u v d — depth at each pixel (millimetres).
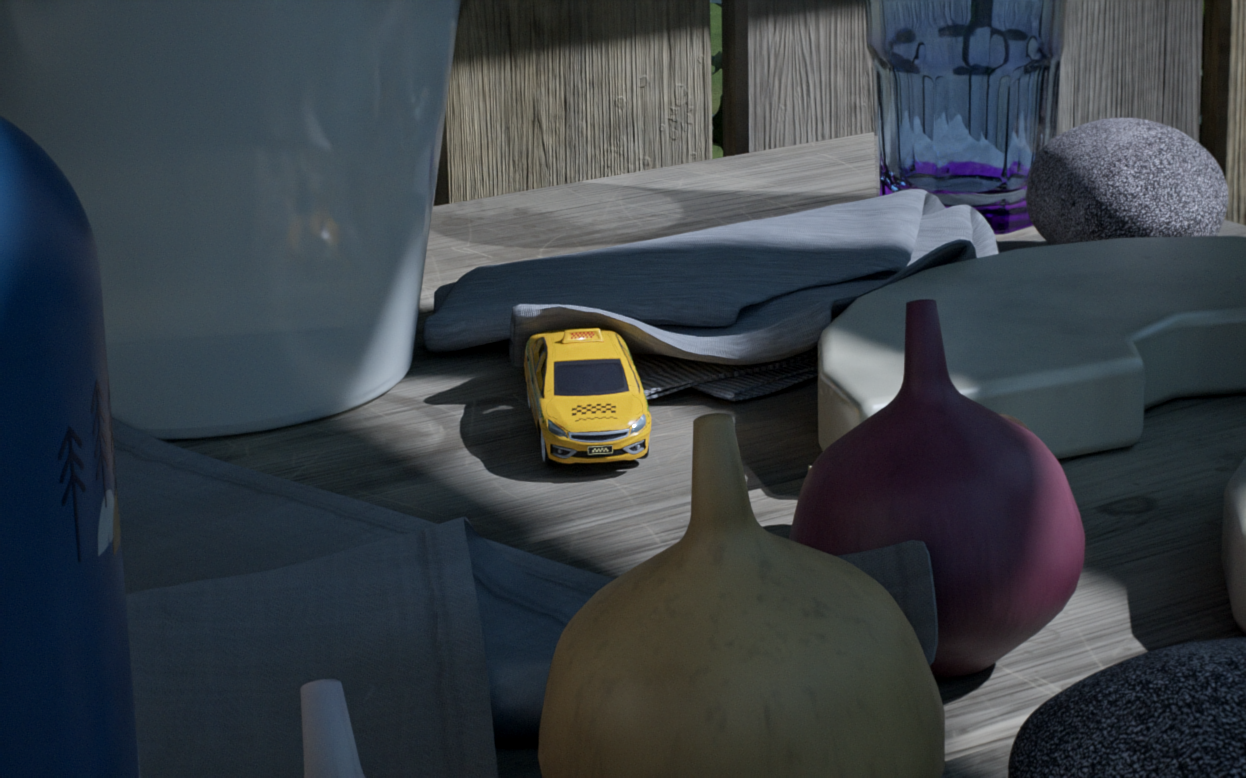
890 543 576
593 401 731
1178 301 777
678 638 481
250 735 561
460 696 566
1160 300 778
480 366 819
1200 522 688
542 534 694
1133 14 1197
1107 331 752
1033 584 579
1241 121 1244
